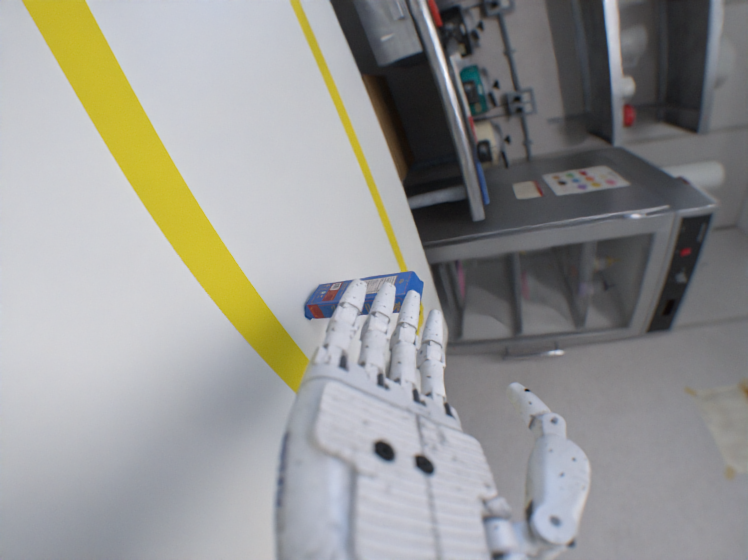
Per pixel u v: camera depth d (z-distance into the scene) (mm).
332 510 54
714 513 381
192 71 170
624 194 693
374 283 253
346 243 368
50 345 89
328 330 145
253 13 231
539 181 961
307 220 297
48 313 90
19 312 79
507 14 829
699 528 378
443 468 79
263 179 241
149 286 141
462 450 92
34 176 86
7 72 70
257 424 198
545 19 794
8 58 70
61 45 89
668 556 374
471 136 734
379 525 52
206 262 181
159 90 147
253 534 166
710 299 788
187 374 155
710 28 452
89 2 97
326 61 375
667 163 943
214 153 192
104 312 115
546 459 87
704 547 347
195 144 176
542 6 766
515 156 1206
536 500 74
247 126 225
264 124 245
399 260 549
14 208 79
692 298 837
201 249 178
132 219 134
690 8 505
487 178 1153
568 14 752
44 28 80
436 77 613
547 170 1013
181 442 140
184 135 167
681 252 591
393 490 63
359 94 480
